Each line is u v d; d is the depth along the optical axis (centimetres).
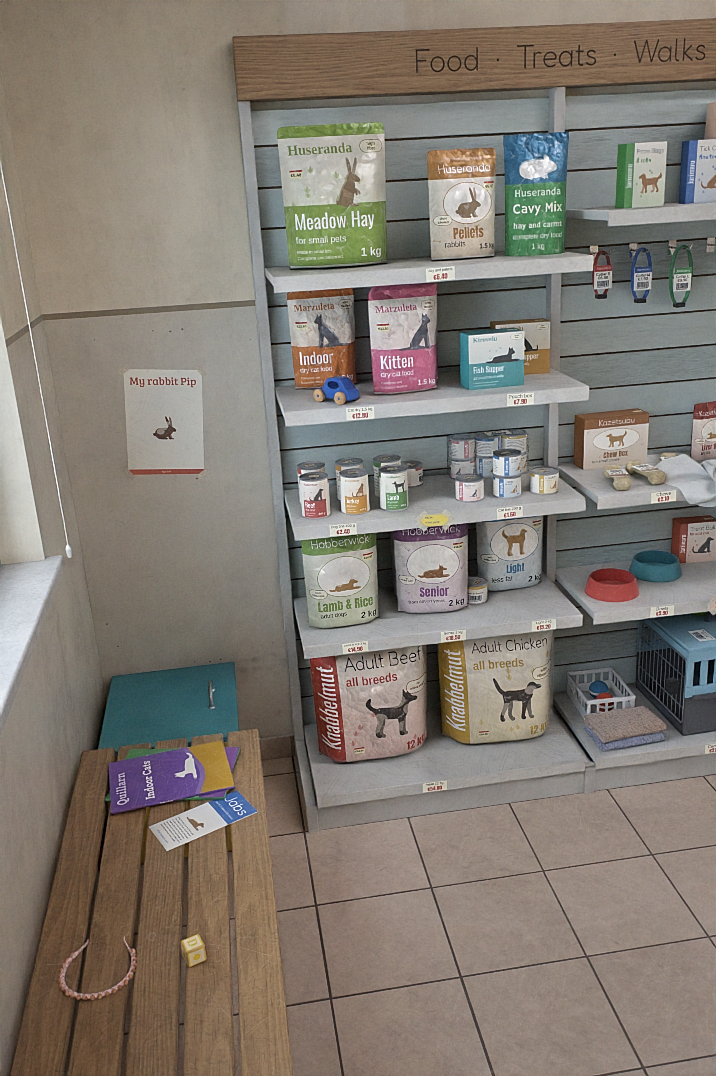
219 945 169.1
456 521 248.6
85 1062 147.8
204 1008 156.2
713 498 254.0
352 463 257.9
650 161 235.9
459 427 276.1
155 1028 153.1
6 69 230.7
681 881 242.6
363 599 260.8
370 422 271.4
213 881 184.9
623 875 245.7
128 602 280.3
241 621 287.9
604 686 302.3
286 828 271.0
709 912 232.1
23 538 218.5
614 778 279.6
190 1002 157.6
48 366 251.5
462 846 259.6
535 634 277.5
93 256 247.5
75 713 239.1
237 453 270.6
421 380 243.5
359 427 271.4
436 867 252.2
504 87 242.5
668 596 272.1
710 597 269.9
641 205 239.0
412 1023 205.9
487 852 256.8
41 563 218.9
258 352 262.1
